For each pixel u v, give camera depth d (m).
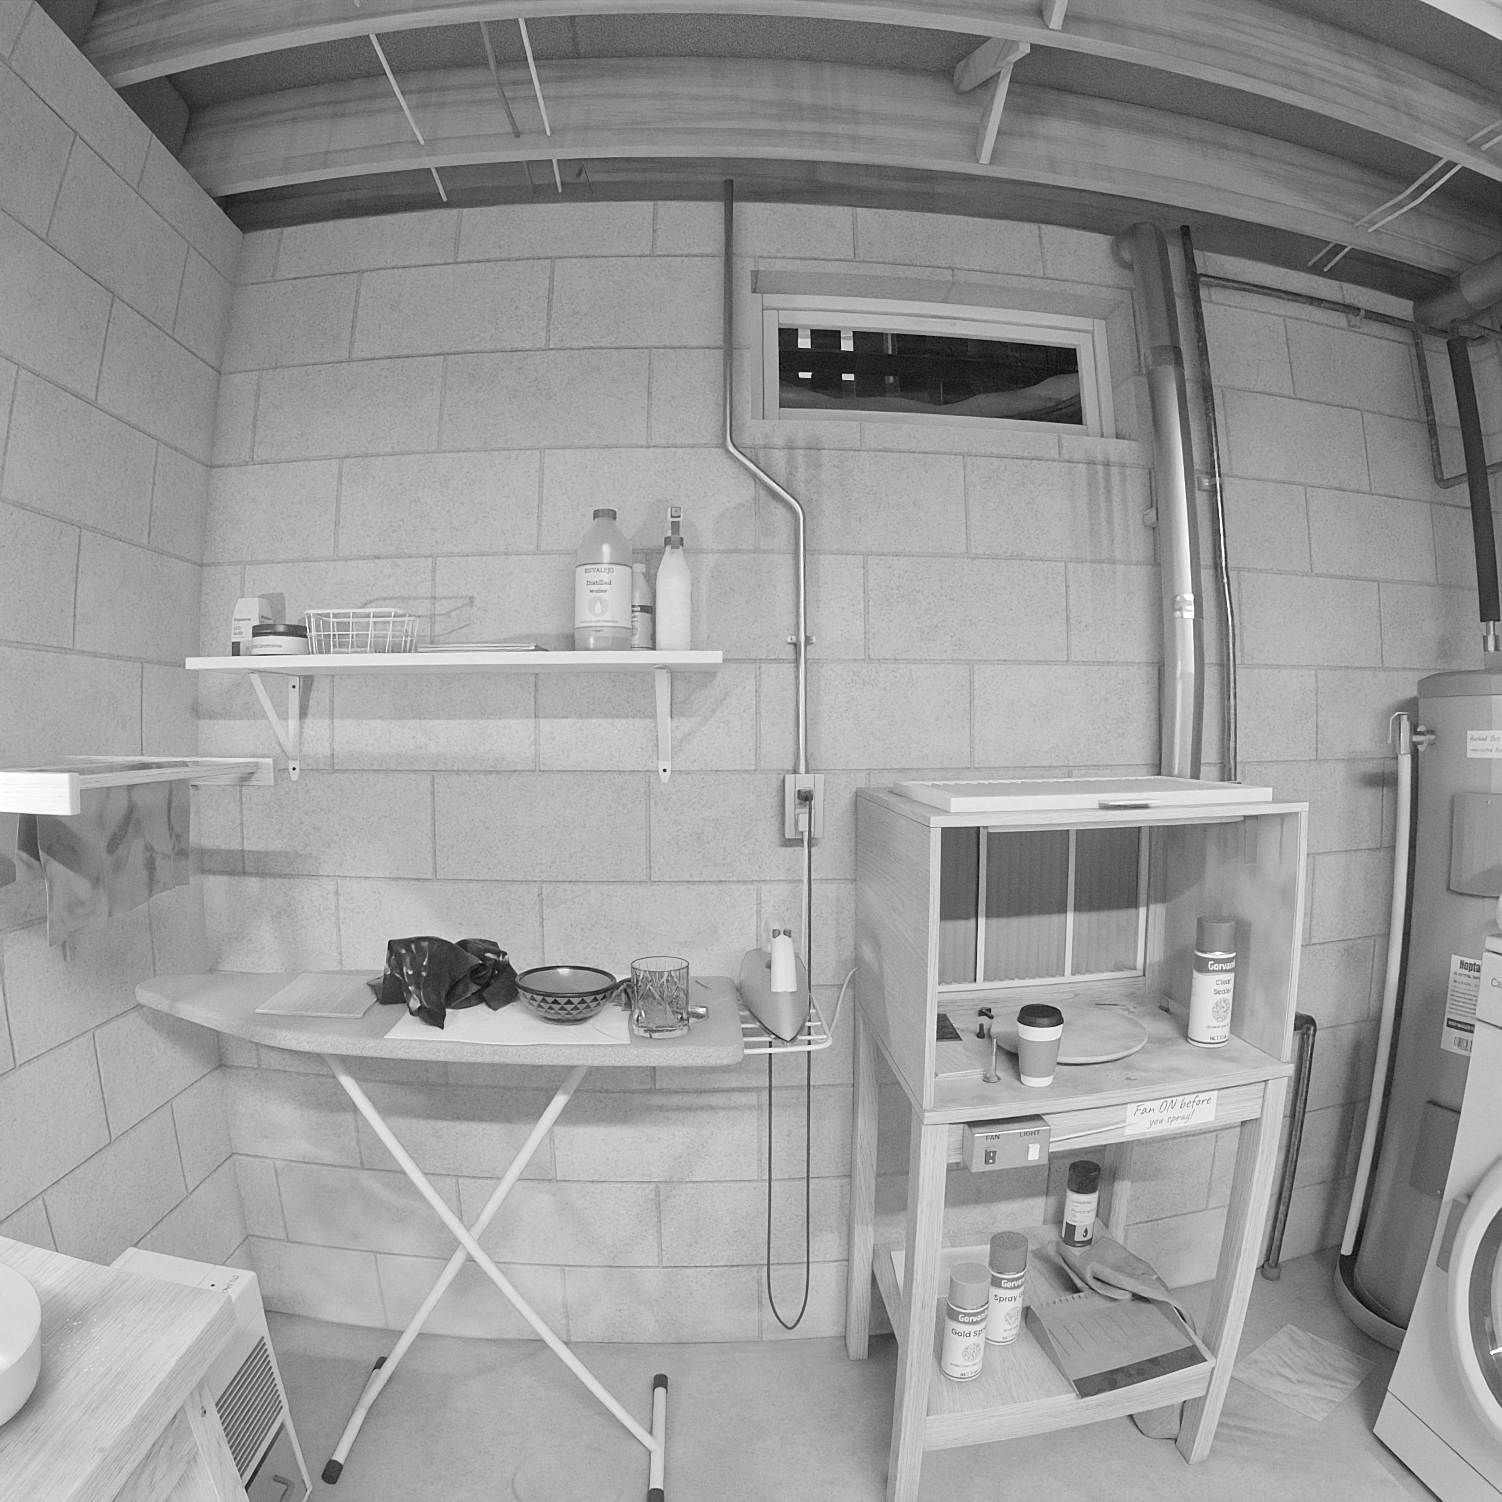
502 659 1.372
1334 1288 1.531
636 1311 1.607
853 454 1.652
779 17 1.390
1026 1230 1.626
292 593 1.583
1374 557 1.728
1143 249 1.579
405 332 1.601
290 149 1.450
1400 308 1.748
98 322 1.143
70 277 1.048
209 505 1.572
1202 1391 1.130
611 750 1.619
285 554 1.582
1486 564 1.505
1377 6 1.094
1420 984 1.461
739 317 1.642
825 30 1.425
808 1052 1.503
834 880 1.642
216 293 1.510
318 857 1.581
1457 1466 0.830
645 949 1.618
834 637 1.646
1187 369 1.702
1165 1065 1.178
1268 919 1.203
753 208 1.647
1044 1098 1.104
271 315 1.582
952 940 1.523
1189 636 1.560
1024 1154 1.066
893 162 1.549
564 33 1.411
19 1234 0.880
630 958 1.616
